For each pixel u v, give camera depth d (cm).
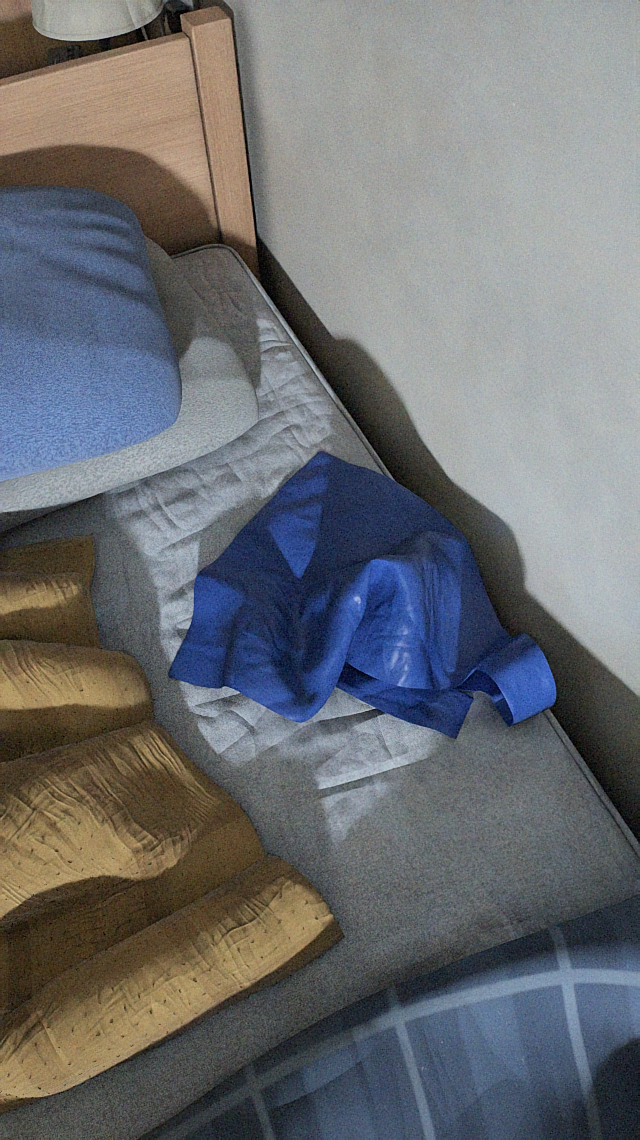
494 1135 52.0
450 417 86.7
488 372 75.5
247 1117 53.5
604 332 57.7
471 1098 53.1
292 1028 60.6
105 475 84.6
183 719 74.6
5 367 72.1
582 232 55.6
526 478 76.4
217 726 74.2
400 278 85.0
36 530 86.8
